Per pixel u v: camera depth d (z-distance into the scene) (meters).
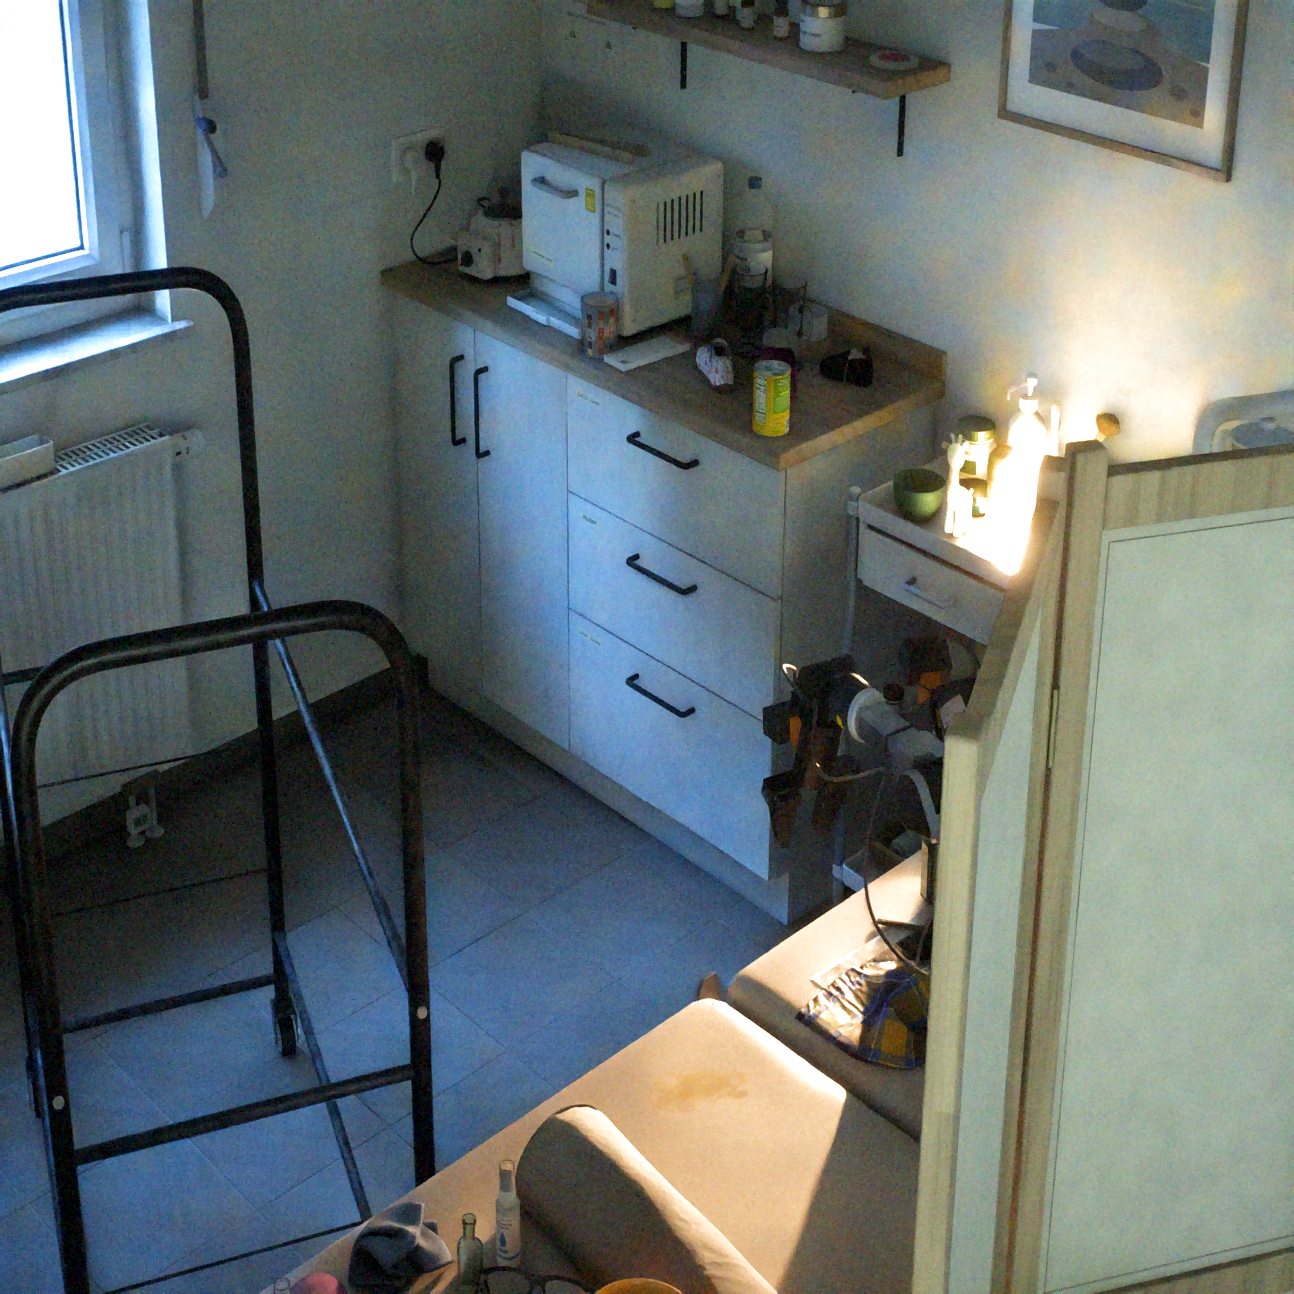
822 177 4.459
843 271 4.475
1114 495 1.748
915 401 4.265
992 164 4.110
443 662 5.069
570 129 5.043
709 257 4.579
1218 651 1.842
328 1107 3.566
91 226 4.435
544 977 4.273
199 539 4.695
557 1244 2.522
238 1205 3.711
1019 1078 1.898
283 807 4.795
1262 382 3.764
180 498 4.631
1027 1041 1.921
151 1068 4.022
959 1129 1.558
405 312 4.854
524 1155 2.559
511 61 4.999
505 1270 2.411
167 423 4.558
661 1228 2.419
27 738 2.407
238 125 4.499
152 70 4.318
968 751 1.340
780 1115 2.723
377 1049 4.075
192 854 4.632
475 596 4.902
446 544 4.944
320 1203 3.717
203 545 4.707
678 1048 2.834
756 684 4.221
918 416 4.306
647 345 4.438
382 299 4.899
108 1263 3.590
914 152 4.252
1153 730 1.850
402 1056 4.058
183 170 4.430
